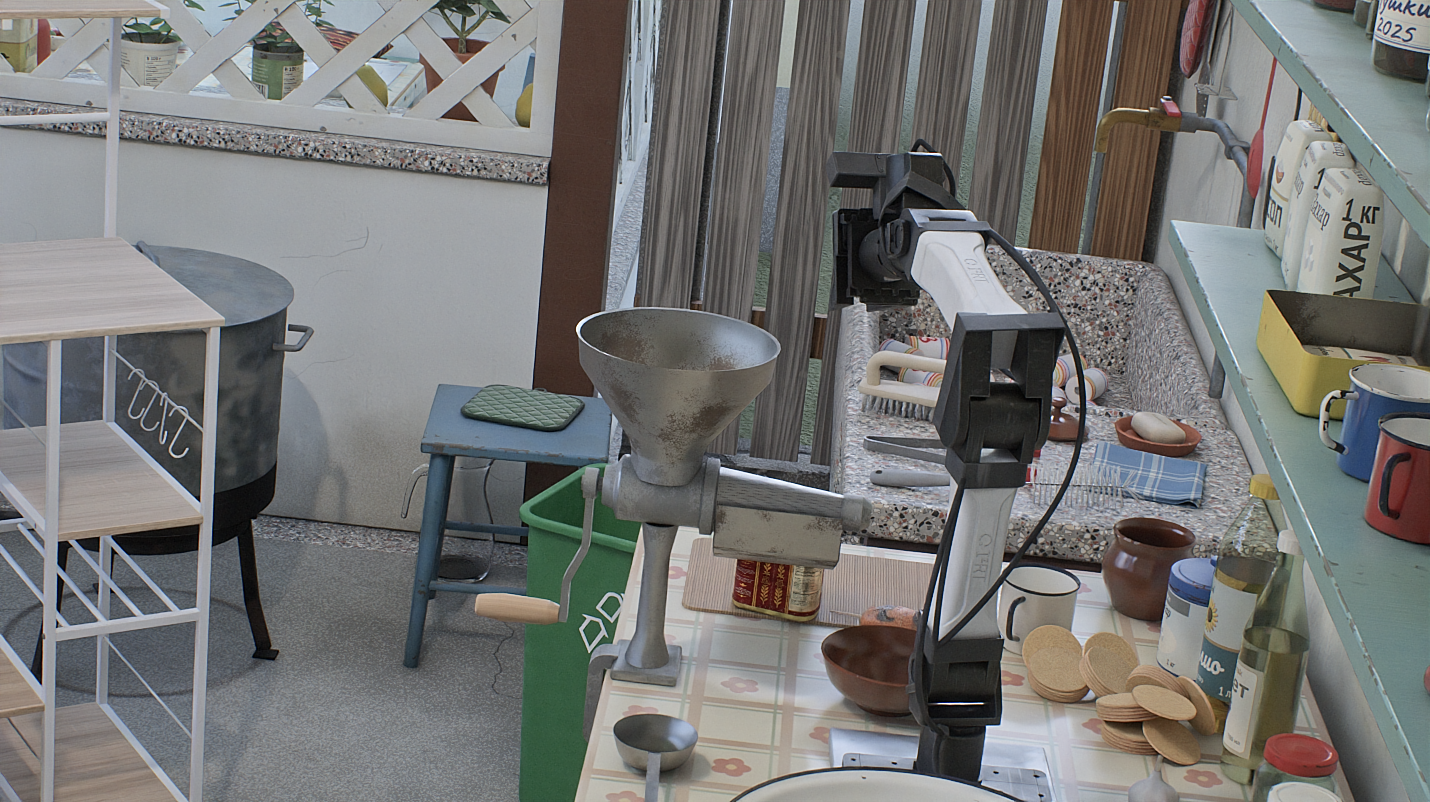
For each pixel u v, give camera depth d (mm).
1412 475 1933
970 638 2398
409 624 4426
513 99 7211
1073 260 4417
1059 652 2748
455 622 4641
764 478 2614
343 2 7151
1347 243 2461
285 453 4985
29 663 4305
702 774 2467
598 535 3775
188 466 4122
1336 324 2410
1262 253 2766
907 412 3517
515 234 4822
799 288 4649
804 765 2507
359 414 4952
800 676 2705
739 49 4519
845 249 2683
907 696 2585
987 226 2492
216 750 4076
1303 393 2217
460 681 4408
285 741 4129
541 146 4799
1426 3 2124
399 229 4831
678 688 2646
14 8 3398
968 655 2396
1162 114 3903
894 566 3016
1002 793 2273
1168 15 4458
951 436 2326
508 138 4798
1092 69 4495
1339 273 2470
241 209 4836
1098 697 2730
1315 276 2488
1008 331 2344
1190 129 3908
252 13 4761
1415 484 1934
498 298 4863
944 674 2403
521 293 4857
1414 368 2115
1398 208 1779
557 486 3950
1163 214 4583
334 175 4805
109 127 3710
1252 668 2526
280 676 4355
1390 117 1988
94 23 4783
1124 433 3459
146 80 4947
